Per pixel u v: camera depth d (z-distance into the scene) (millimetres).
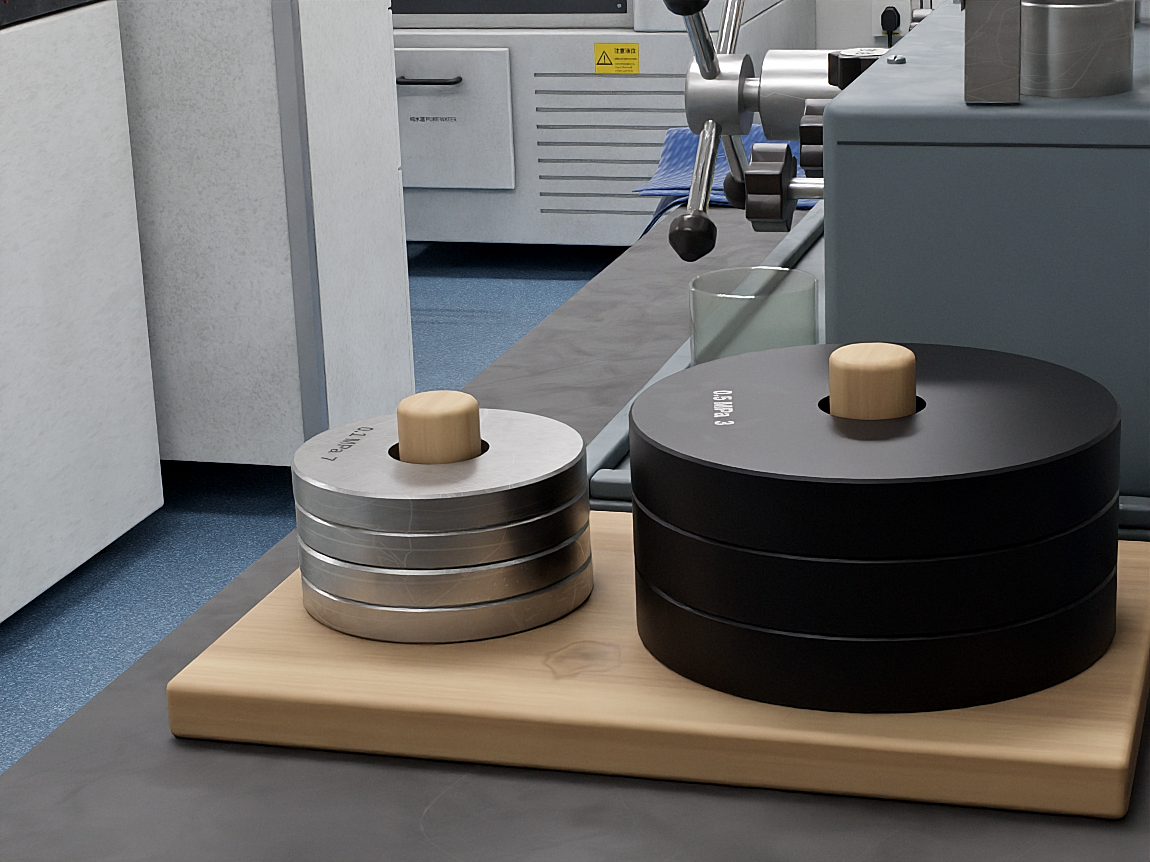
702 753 655
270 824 646
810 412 696
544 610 725
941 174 809
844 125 814
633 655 702
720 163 1463
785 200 896
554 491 720
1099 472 666
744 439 673
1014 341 819
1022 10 803
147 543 3473
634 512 703
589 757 665
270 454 3463
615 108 4786
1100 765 624
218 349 3438
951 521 639
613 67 4757
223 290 3409
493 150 4858
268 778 674
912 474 638
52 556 3133
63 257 3126
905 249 820
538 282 4917
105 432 3257
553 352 1098
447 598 711
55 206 3100
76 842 641
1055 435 666
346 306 3519
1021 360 740
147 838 641
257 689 690
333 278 3467
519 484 710
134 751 695
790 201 905
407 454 738
